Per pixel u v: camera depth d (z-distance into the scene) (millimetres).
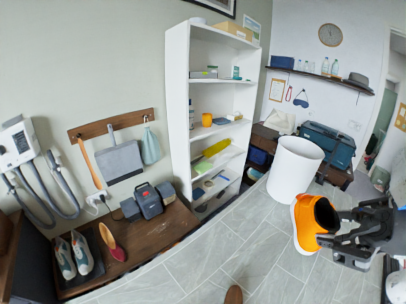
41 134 361
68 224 569
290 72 1230
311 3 752
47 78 301
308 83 1191
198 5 628
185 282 341
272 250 444
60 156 473
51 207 464
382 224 87
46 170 419
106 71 510
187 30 491
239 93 1172
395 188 59
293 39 1100
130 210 674
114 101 605
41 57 231
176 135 840
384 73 557
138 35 528
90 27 342
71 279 317
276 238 488
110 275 453
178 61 601
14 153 214
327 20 748
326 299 233
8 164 190
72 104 449
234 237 498
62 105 411
